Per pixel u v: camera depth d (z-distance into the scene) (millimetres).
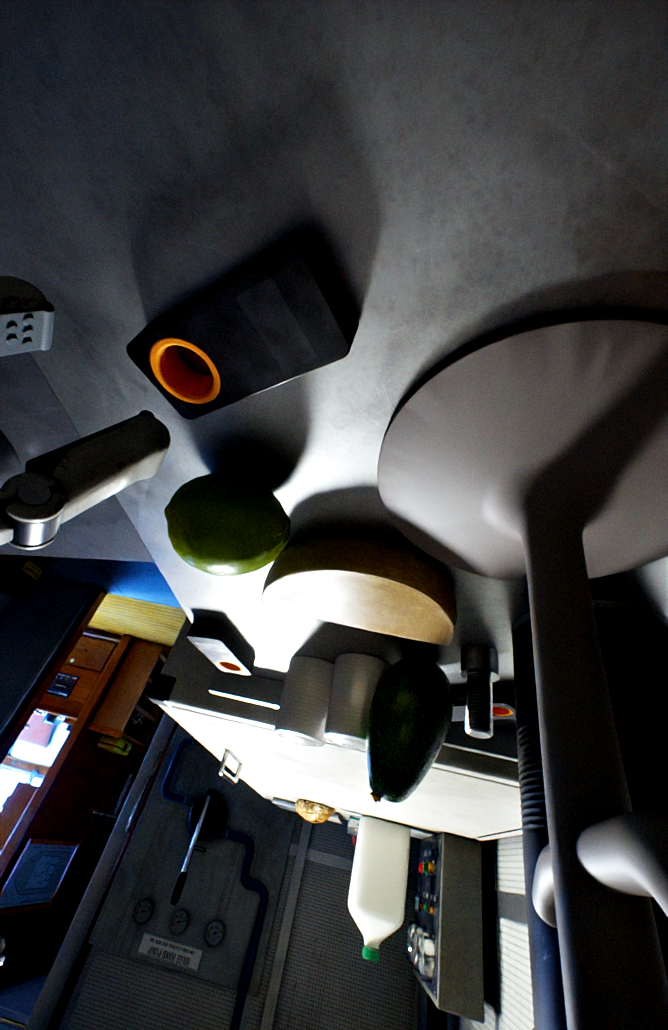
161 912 1776
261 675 528
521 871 890
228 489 217
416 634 292
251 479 236
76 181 146
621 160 115
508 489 187
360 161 126
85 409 232
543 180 121
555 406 160
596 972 96
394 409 191
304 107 120
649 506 185
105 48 119
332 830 1964
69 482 98
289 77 116
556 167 118
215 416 216
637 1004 91
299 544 279
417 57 108
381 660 409
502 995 896
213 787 2054
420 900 1211
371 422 199
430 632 287
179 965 1681
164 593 2628
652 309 140
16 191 153
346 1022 1605
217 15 110
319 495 246
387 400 188
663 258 129
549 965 191
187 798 1970
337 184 131
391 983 1665
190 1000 1640
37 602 2713
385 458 205
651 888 72
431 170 124
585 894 104
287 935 1714
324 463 226
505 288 144
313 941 1736
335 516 258
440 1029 1149
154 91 124
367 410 194
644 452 165
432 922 1037
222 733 671
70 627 2597
